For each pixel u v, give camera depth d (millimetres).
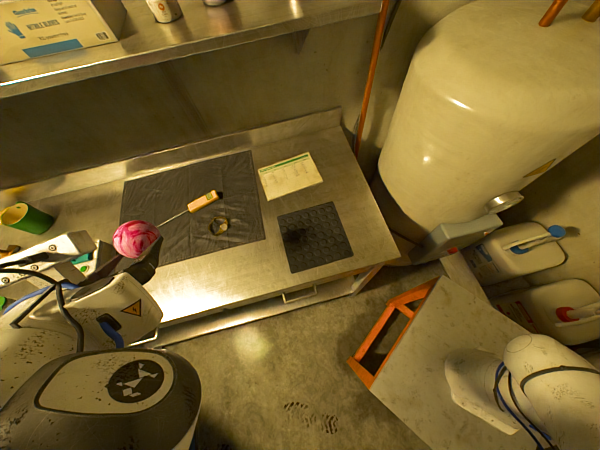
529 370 375
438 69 514
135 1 468
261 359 1372
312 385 1297
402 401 657
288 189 792
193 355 1409
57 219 816
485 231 834
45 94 590
